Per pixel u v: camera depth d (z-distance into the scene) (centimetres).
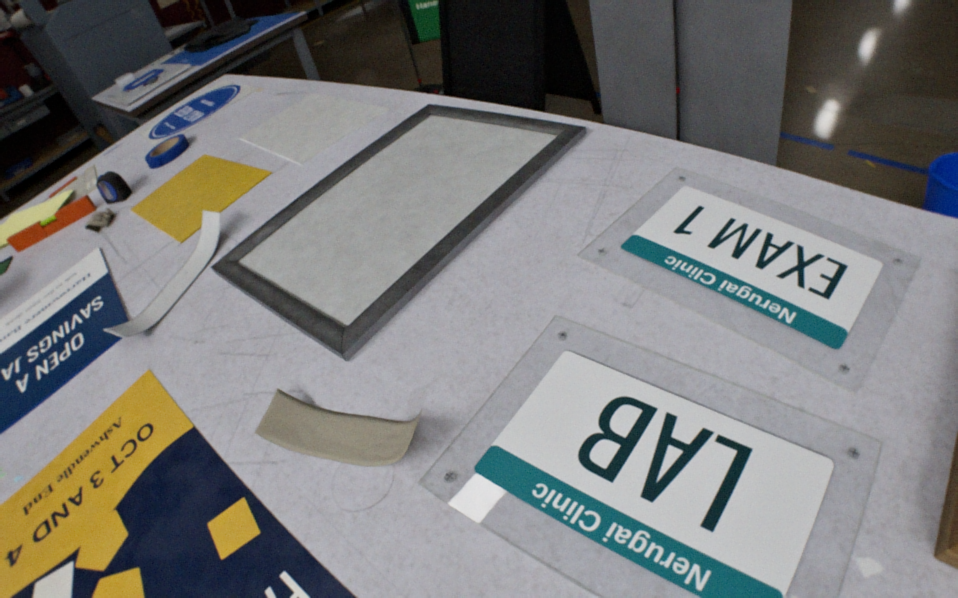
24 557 43.3
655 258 53.0
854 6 318.6
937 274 42.9
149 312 68.1
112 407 56.1
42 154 486.6
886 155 193.5
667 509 35.2
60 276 84.5
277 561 38.8
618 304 50.3
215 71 211.7
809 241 49.6
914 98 219.7
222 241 76.8
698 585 30.9
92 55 254.3
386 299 55.8
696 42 174.6
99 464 50.1
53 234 102.5
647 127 218.8
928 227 47.2
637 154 67.7
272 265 67.4
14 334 74.3
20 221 112.1
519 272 56.6
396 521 39.7
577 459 39.8
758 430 37.4
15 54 459.7
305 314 57.2
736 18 156.8
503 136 77.5
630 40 195.4
